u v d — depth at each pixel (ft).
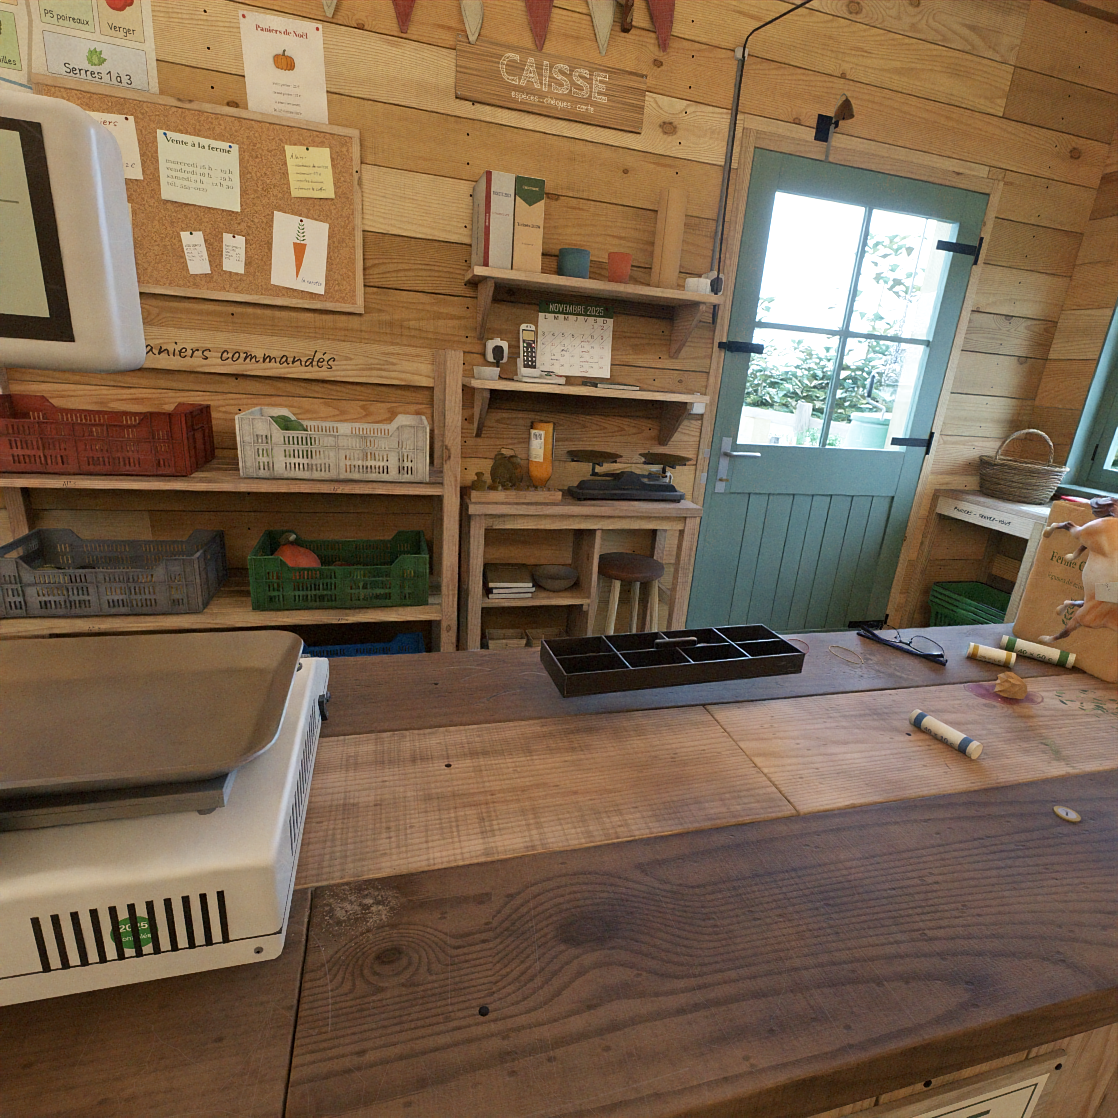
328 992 1.353
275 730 1.408
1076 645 3.352
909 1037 1.358
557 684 2.422
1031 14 7.483
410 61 5.986
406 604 6.362
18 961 1.192
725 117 6.912
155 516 6.622
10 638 6.618
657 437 7.887
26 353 0.885
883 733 2.553
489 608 8.002
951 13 7.220
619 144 6.708
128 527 6.589
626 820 1.942
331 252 6.250
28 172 0.821
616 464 7.849
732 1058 1.287
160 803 1.305
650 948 1.518
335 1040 1.261
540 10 6.082
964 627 3.799
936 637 3.607
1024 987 1.496
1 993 1.203
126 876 1.208
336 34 5.772
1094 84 7.990
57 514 6.376
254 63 5.673
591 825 1.909
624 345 7.406
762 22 6.714
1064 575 3.421
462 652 2.956
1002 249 8.383
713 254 7.298
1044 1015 1.453
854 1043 1.336
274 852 1.295
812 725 2.570
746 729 2.501
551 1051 1.273
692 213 7.144
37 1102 1.122
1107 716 2.845
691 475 8.180
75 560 6.268
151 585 5.659
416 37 5.944
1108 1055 1.799
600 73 6.394
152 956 1.266
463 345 6.920
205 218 5.889
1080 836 2.036
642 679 2.456
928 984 1.483
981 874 1.840
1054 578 3.477
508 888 1.657
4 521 6.271
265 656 1.846
